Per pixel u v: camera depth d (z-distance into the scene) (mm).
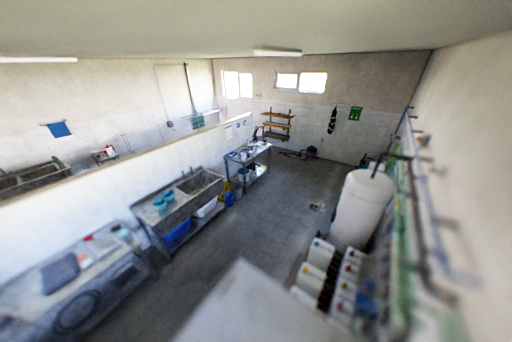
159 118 5438
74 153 4066
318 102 4989
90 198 2141
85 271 1846
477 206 871
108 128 4456
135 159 2438
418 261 950
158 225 2369
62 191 1913
